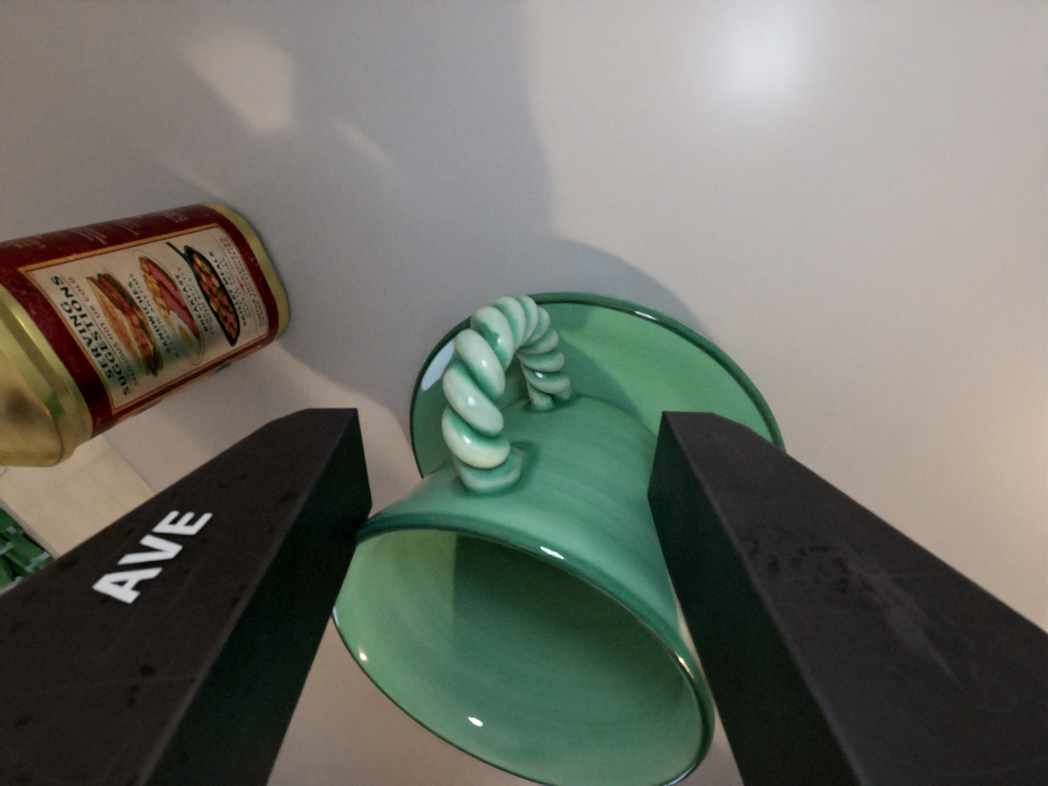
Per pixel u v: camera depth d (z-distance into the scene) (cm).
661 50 11.1
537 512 8.7
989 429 12.6
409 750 35.9
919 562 6.5
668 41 11.0
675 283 13.5
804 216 11.7
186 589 5.8
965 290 11.4
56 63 16.9
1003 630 5.6
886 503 14.5
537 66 12.1
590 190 13.1
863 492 14.6
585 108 12.2
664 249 13.2
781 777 5.4
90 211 19.9
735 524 7.0
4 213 21.8
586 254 13.9
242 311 16.6
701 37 10.8
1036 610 14.5
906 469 13.8
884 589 6.1
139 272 13.8
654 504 10.3
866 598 5.9
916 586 6.1
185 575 6.0
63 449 12.4
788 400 14.0
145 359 13.8
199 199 17.7
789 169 11.4
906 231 11.2
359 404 20.0
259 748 6.0
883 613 5.7
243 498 7.3
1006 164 10.1
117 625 5.4
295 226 16.9
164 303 14.3
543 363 11.7
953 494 13.7
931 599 5.9
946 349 12.1
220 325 15.9
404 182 14.7
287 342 19.7
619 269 13.8
